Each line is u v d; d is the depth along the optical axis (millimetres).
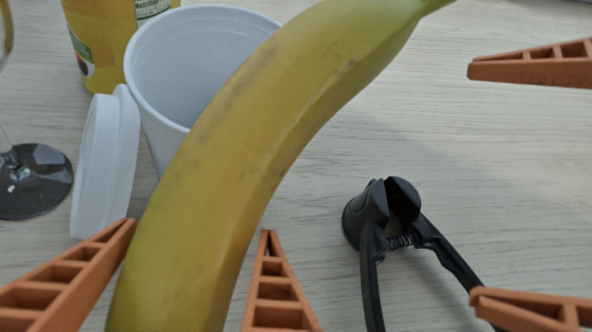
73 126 313
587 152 420
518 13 541
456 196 354
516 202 364
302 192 324
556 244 348
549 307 88
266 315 94
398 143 373
